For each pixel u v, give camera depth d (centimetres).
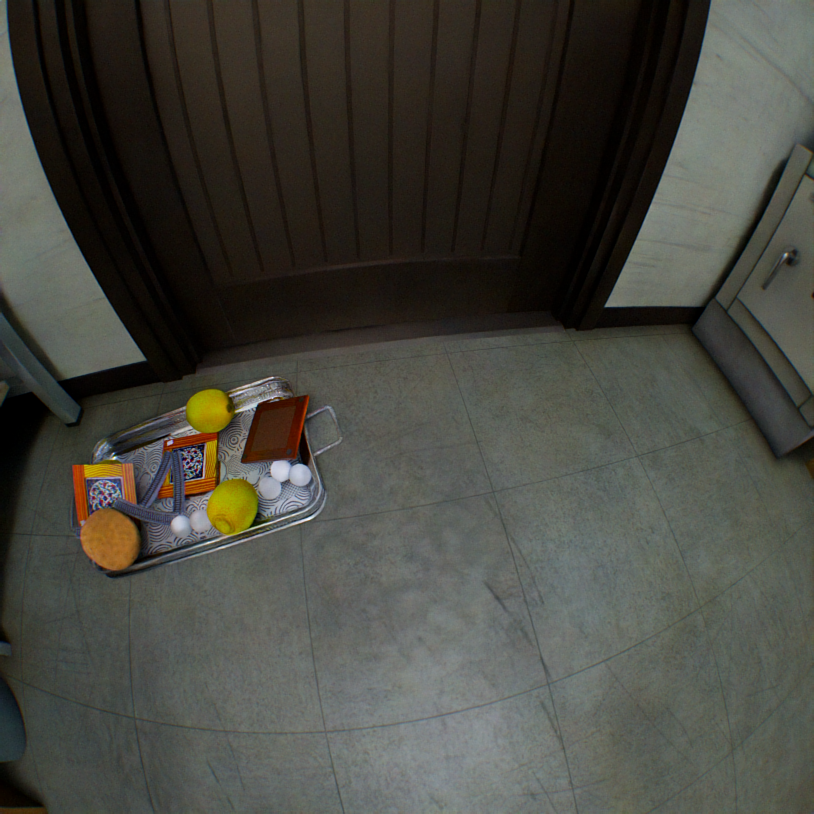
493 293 72.8
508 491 54.1
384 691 36.7
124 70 23.9
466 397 64.8
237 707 33.4
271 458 52.3
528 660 39.0
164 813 19.7
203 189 43.9
